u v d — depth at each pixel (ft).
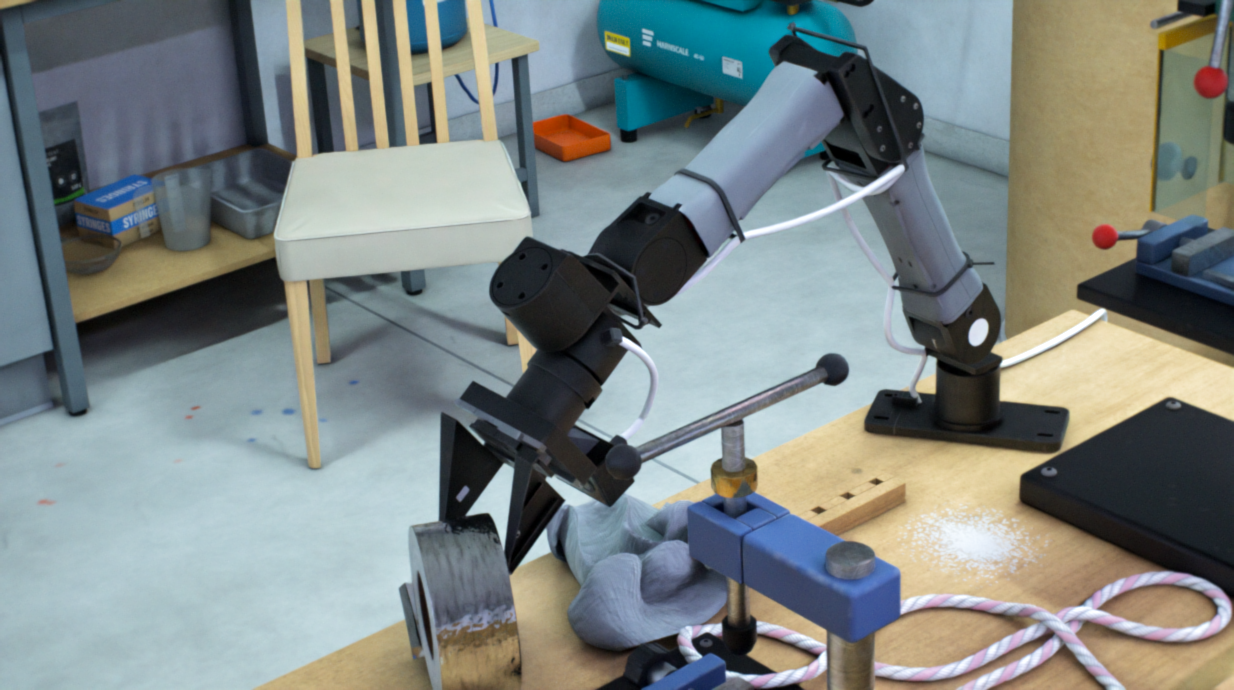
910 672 5.196
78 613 11.216
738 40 16.223
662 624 5.454
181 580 11.485
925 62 16.889
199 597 11.312
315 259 12.001
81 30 15.156
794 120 5.442
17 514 12.262
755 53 16.077
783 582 4.413
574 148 17.331
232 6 15.717
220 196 15.140
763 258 15.257
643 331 14.195
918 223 5.889
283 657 10.732
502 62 17.797
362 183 12.580
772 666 5.307
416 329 14.410
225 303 14.992
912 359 13.588
